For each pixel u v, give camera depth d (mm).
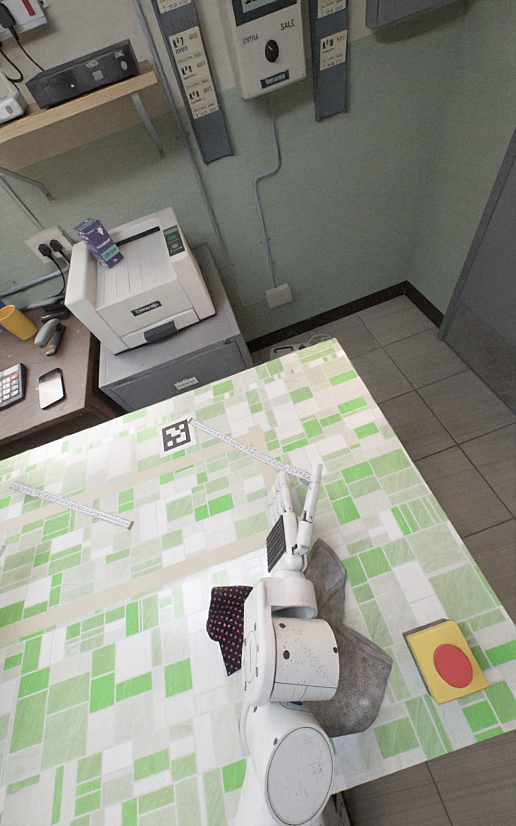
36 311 1167
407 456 566
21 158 891
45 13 714
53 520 648
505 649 401
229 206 1160
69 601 550
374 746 379
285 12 754
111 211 1059
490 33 886
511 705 373
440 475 1226
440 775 814
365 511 529
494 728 366
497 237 1058
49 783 423
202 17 789
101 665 486
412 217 1436
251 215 1210
